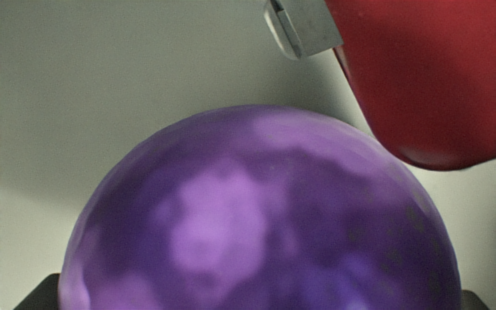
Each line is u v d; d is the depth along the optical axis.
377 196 0.121
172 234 0.118
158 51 0.149
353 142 0.127
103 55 0.151
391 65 0.099
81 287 0.123
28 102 0.156
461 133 0.100
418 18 0.097
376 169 0.124
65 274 0.129
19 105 0.157
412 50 0.098
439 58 0.098
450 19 0.096
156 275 0.117
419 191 0.128
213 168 0.120
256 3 0.144
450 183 0.148
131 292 0.118
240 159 0.121
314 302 0.115
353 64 0.100
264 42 0.146
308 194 0.118
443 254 0.126
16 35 0.153
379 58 0.099
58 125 0.157
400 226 0.121
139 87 0.152
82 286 0.123
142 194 0.122
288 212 0.117
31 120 0.157
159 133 0.131
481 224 0.150
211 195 0.118
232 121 0.127
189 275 0.116
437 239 0.126
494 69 0.097
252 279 0.114
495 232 0.150
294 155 0.122
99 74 0.152
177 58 0.149
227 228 0.116
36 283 0.168
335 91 0.146
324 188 0.119
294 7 0.099
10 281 0.169
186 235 0.117
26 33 0.152
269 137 0.123
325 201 0.118
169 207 0.119
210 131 0.126
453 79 0.098
